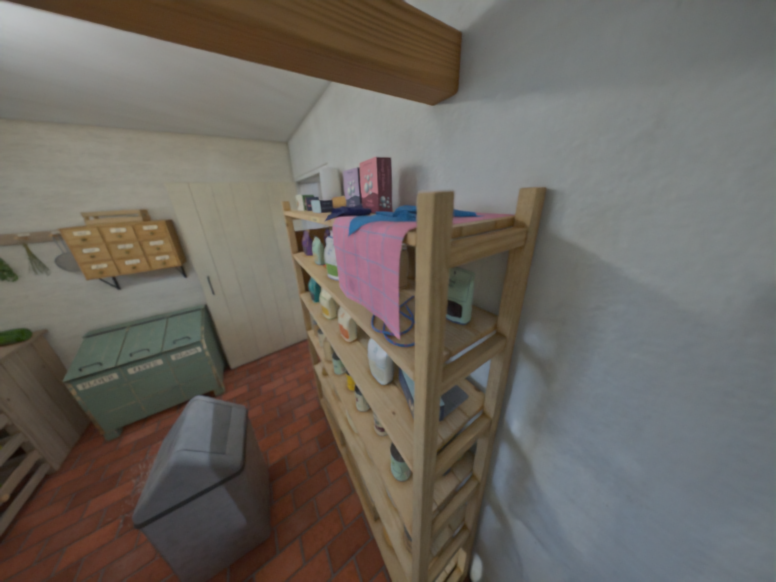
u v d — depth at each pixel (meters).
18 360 1.461
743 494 0.318
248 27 0.319
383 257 0.385
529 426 0.588
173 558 0.920
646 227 0.341
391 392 0.710
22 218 1.485
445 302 0.346
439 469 0.523
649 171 0.327
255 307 2.359
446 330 0.537
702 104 0.280
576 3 0.353
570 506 0.540
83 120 1.444
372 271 0.438
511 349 0.564
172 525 0.878
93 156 1.580
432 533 0.631
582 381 0.460
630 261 0.364
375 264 0.422
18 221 1.480
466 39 0.511
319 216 0.748
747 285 0.281
